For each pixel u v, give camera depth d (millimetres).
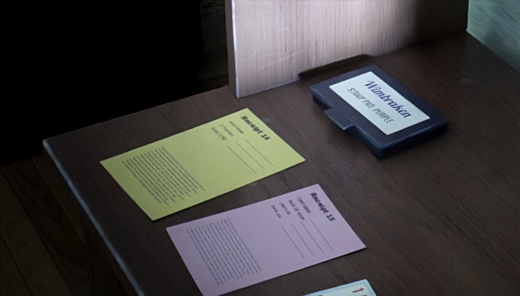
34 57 2281
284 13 1119
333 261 947
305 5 1128
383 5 1178
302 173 1041
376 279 931
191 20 2477
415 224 987
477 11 1276
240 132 1088
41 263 2124
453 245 966
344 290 907
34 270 2108
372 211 1000
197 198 1007
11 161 2368
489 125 1108
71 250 2154
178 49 2484
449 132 1097
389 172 1045
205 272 932
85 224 1006
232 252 952
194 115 1110
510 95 1150
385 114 1091
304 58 1155
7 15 2230
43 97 2328
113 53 2361
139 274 929
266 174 1037
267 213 993
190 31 2487
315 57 1161
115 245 957
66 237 2183
